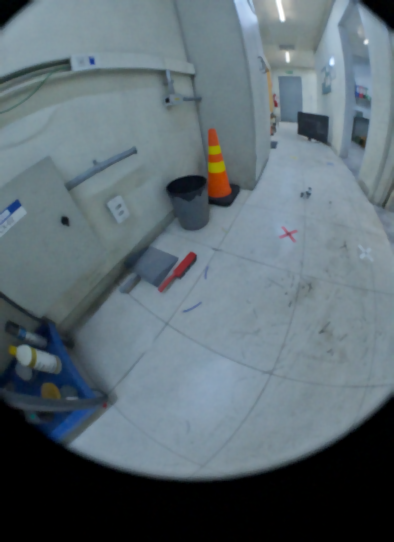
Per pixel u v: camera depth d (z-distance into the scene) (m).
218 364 0.363
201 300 0.586
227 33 0.513
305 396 0.173
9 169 0.245
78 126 0.422
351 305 0.361
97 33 0.269
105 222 0.635
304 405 0.145
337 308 0.384
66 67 0.258
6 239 0.206
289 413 0.142
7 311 0.220
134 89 0.560
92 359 0.369
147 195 0.826
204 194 0.820
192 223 0.901
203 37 0.587
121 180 0.665
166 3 0.373
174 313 0.553
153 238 0.927
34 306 0.267
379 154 0.607
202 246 0.832
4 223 0.200
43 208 0.303
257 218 0.928
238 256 0.735
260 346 0.385
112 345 0.436
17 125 0.223
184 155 1.019
